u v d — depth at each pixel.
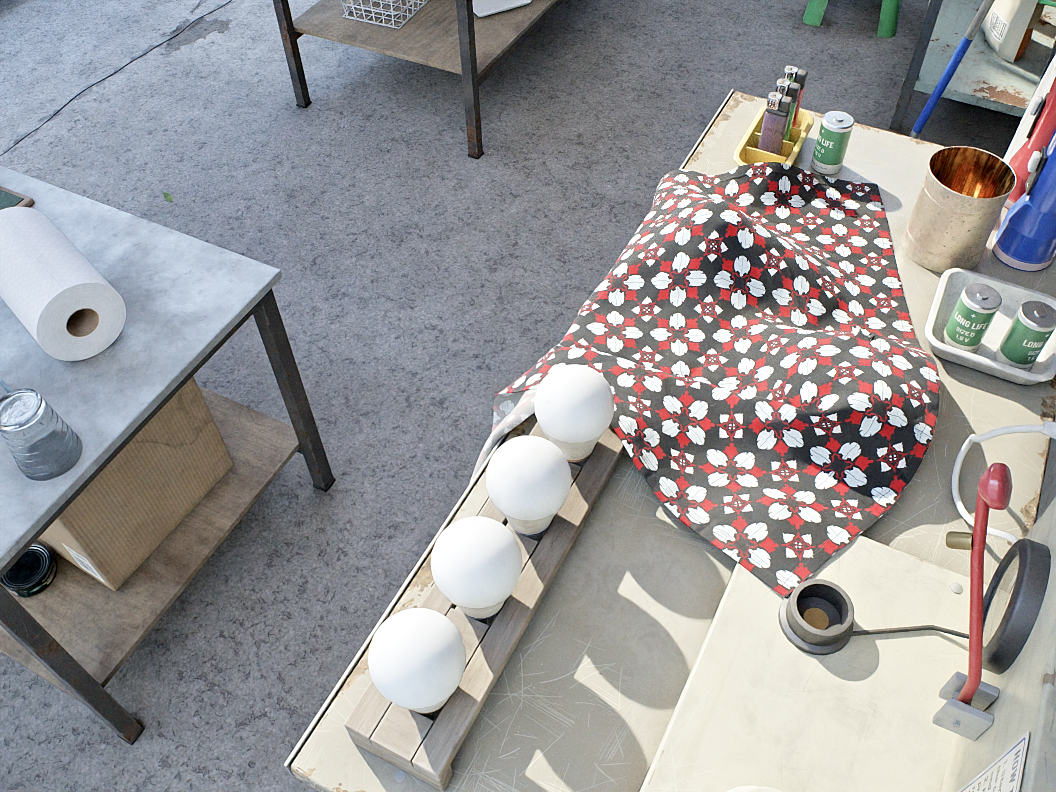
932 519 0.705
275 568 1.682
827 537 0.676
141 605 1.484
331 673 1.551
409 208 2.337
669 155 2.459
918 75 2.395
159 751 1.469
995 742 0.489
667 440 0.741
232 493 1.622
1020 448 0.747
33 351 1.278
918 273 0.882
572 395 0.649
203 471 1.586
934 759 0.574
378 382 1.965
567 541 0.662
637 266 0.865
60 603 1.488
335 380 1.971
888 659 0.617
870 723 0.590
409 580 0.682
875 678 0.609
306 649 1.579
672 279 0.854
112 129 2.601
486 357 2.005
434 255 2.221
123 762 1.458
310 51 2.845
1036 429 0.612
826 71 2.715
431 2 2.541
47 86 2.762
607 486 0.732
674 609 0.662
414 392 1.945
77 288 1.191
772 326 0.810
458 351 2.018
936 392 0.722
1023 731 0.452
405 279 2.169
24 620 1.157
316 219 2.318
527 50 2.818
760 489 0.717
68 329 1.234
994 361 0.779
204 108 2.656
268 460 1.667
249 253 2.241
